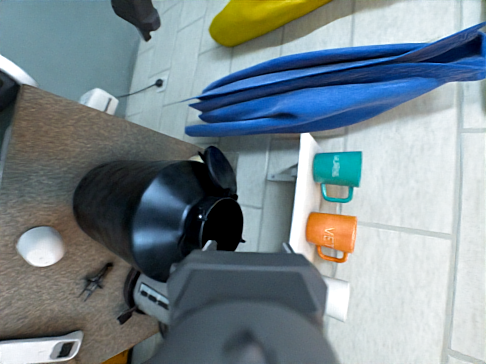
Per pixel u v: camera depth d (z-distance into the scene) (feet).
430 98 1.377
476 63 1.046
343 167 1.297
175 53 3.395
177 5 3.622
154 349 2.705
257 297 0.357
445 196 1.268
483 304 1.102
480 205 1.168
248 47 2.444
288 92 1.553
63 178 1.221
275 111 1.547
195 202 0.915
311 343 0.222
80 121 1.275
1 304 1.015
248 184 2.173
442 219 1.262
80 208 1.154
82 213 1.135
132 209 0.798
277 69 1.693
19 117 1.037
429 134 1.357
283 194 1.932
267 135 2.120
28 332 1.109
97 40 3.648
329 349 0.241
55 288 1.211
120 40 3.987
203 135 2.233
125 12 1.367
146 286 1.504
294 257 0.499
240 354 0.176
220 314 0.243
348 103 1.309
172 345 0.225
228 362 0.185
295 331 0.228
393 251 1.390
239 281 0.406
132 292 1.563
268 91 1.662
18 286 1.069
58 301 1.226
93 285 1.308
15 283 1.058
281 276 0.427
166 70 3.491
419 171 1.365
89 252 1.366
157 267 0.858
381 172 1.498
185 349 0.207
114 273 1.516
